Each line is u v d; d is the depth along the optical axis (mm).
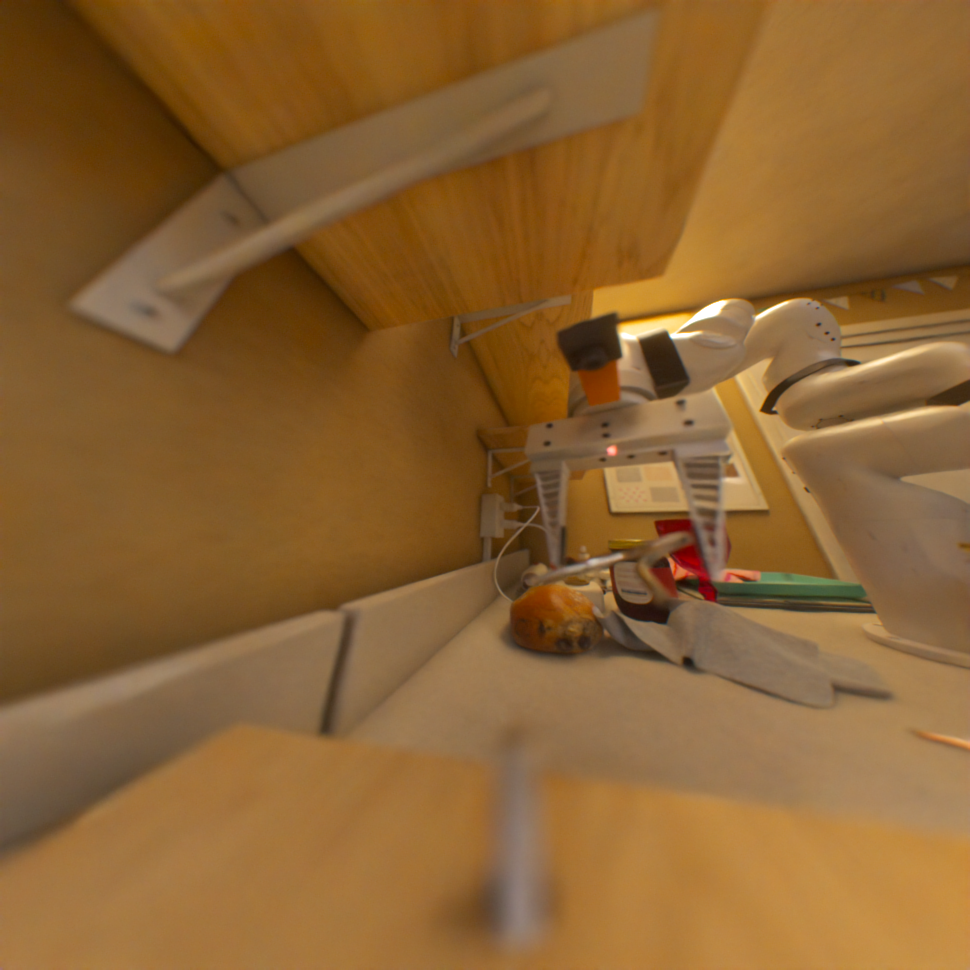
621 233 159
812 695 166
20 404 77
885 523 259
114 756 67
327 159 126
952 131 693
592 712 153
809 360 370
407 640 190
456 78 105
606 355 167
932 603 230
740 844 50
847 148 724
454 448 409
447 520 360
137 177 104
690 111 113
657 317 1246
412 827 53
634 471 946
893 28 553
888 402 301
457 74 104
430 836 51
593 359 156
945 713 152
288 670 109
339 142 120
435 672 197
